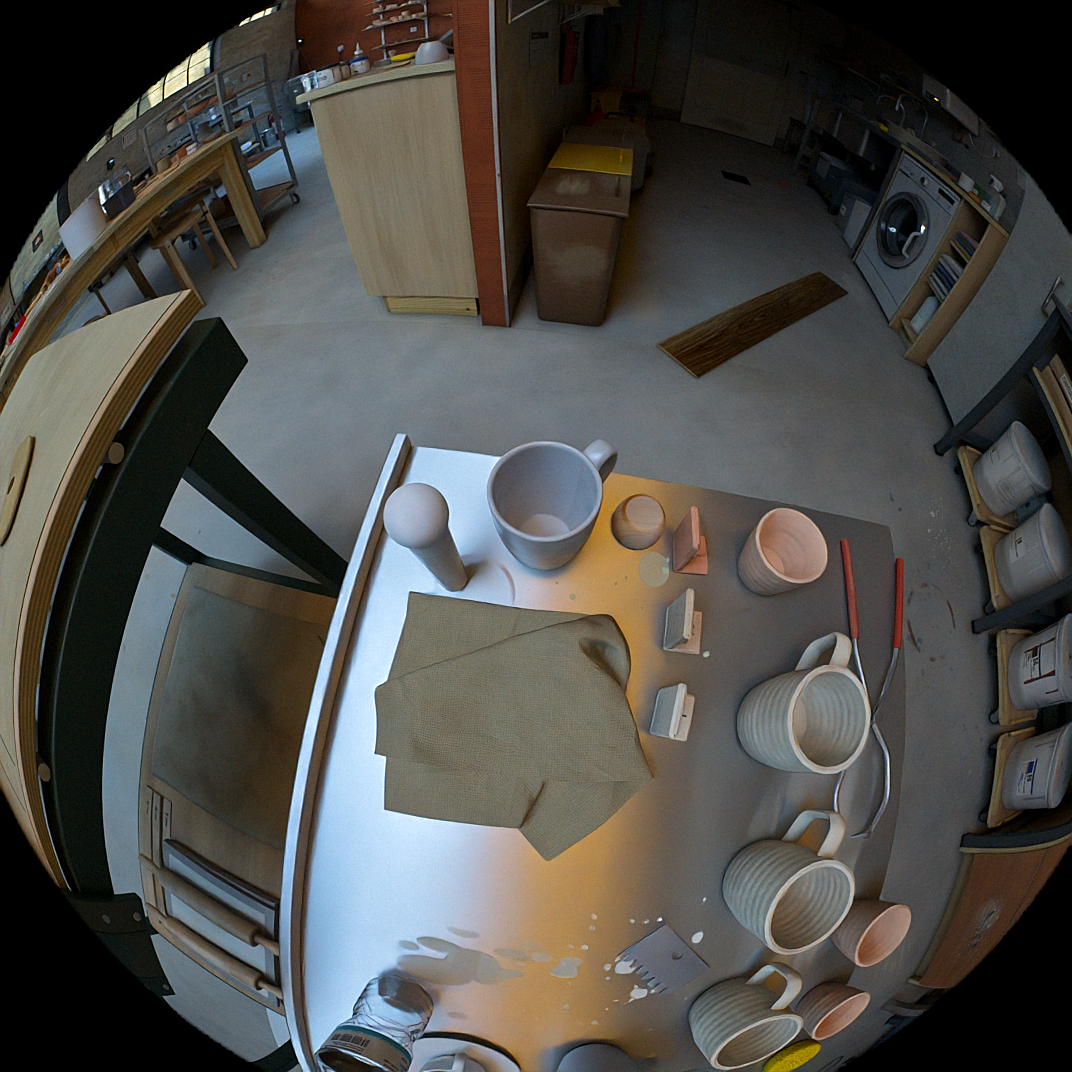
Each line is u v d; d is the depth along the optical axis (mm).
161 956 448
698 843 296
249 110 2170
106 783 717
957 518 1142
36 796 86
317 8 1451
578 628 329
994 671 916
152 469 242
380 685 335
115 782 728
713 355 1352
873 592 386
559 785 311
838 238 1938
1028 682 707
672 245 1675
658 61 2282
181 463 273
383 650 358
